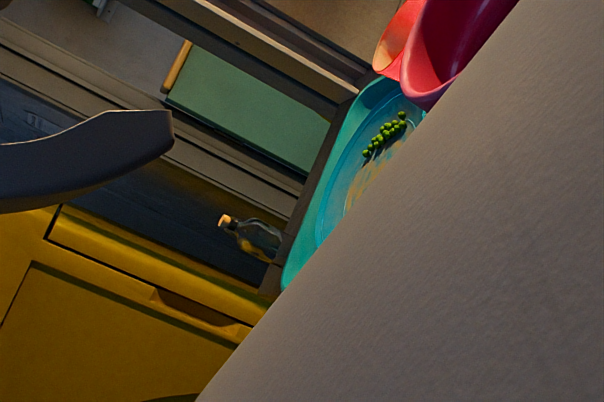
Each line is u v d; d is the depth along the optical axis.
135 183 2.637
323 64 0.962
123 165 0.256
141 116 0.262
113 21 2.625
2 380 1.645
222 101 1.987
